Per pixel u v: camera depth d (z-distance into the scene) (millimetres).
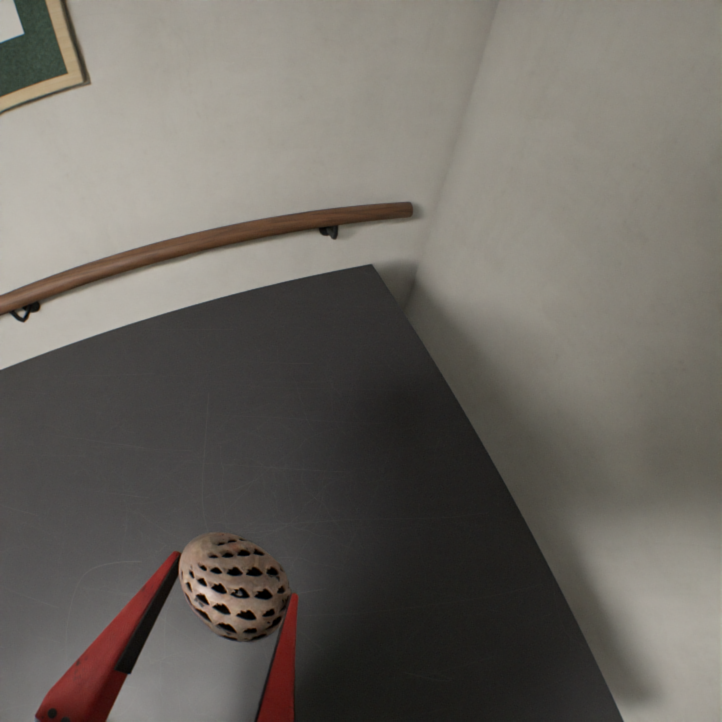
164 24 275
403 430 420
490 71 485
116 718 175
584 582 609
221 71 372
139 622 106
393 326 521
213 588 130
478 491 383
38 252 442
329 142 562
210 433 381
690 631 333
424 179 730
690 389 344
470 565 329
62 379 382
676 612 368
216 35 321
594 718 216
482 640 279
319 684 241
